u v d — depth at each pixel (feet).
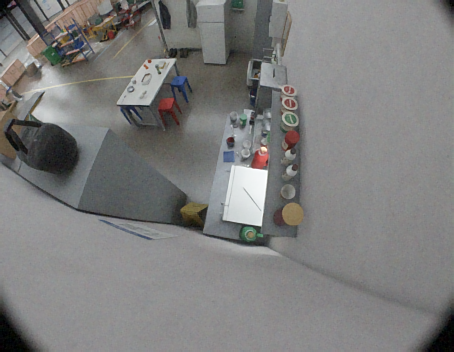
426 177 0.574
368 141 1.189
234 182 4.321
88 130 2.424
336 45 1.752
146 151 8.861
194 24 10.043
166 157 8.688
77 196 1.945
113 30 16.263
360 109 1.323
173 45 12.285
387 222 0.833
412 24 0.535
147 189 4.067
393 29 0.732
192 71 11.498
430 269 0.399
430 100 0.539
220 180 5.264
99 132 2.390
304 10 3.101
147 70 8.242
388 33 0.799
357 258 1.037
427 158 0.577
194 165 8.481
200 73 11.360
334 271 1.285
